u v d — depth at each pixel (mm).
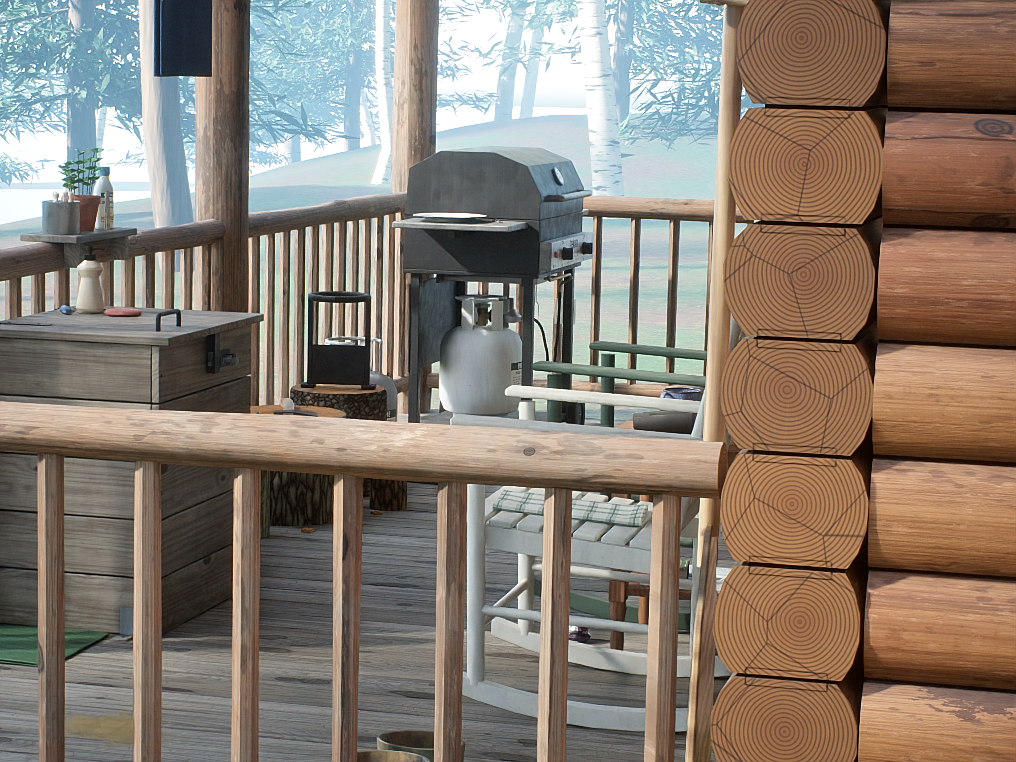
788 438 3288
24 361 6085
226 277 7987
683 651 6065
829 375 3264
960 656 3270
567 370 6279
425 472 3497
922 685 3317
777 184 3252
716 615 3342
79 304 6473
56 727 3718
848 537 3282
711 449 3396
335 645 3582
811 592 3304
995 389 3213
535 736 5267
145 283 7471
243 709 3629
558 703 3503
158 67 7315
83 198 6907
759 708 3341
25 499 6128
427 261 8903
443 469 3486
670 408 5720
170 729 5258
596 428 5262
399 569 6973
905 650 3289
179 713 5388
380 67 25541
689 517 5378
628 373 6232
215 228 7891
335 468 3535
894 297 3228
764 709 3340
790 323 3269
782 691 3330
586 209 9654
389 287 9789
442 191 8857
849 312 3247
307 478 7583
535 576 6422
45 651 3701
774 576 3315
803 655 3317
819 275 3252
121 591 6089
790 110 3236
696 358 6708
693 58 32853
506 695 5377
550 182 8965
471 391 9048
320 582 6776
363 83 36532
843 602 3294
